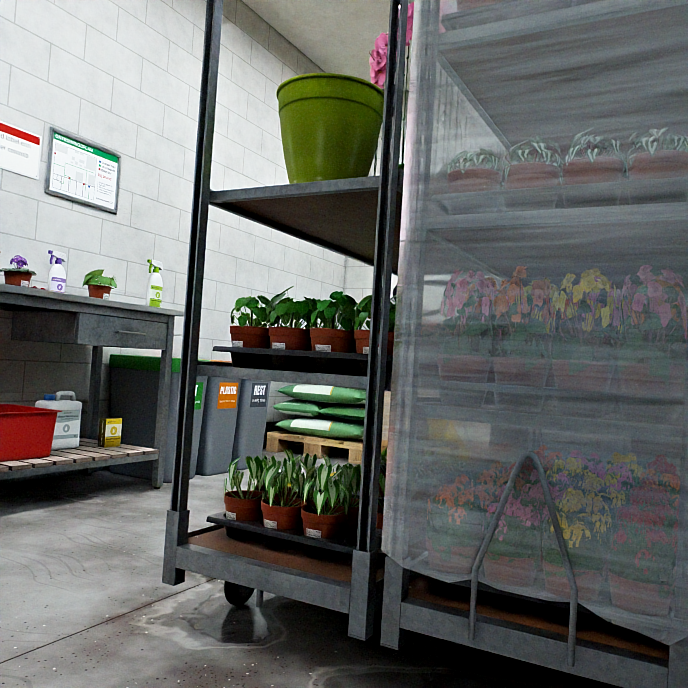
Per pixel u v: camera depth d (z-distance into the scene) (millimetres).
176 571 1603
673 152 1210
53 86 3294
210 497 3135
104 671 1363
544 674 1477
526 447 3879
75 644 1479
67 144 3373
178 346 4160
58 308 2704
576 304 1404
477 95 1674
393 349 1531
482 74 1555
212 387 3679
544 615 1294
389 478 1649
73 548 2193
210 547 1615
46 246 3294
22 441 2684
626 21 1290
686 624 1075
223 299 4535
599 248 1543
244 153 4679
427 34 1400
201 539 1681
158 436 3253
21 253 3174
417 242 1381
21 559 2046
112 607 1707
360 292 5976
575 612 1142
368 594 1354
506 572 1305
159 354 4015
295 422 4817
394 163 1398
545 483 1179
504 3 1357
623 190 1290
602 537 1305
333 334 1569
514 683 1425
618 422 1186
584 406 1264
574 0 1333
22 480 3224
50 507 2738
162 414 3251
